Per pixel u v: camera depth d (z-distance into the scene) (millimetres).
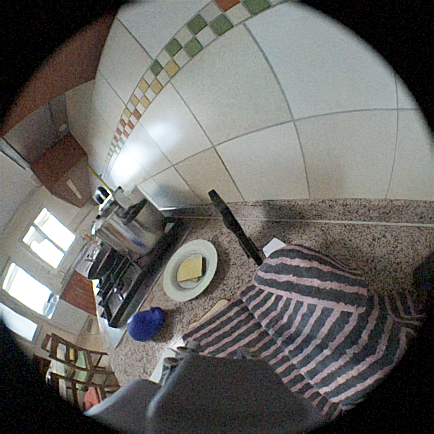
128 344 251
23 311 822
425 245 67
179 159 321
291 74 98
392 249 115
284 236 268
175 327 244
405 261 89
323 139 142
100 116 292
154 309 250
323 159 164
